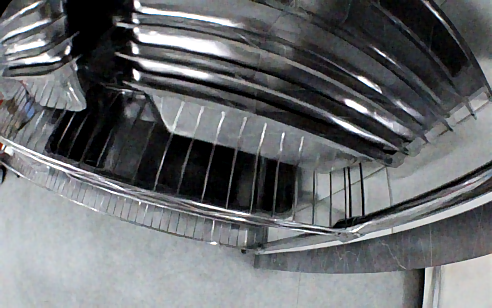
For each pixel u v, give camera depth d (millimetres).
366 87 101
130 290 537
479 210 124
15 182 383
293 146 184
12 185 367
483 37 97
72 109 146
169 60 87
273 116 125
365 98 98
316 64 90
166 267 624
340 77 93
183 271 642
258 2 58
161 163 187
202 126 171
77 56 86
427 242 181
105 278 511
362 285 873
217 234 736
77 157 341
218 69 95
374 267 248
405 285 979
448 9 139
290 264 483
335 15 69
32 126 227
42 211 451
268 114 124
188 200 186
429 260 170
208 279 664
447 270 799
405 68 85
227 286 678
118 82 431
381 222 205
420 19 55
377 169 297
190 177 473
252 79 100
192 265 662
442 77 80
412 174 229
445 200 133
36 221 420
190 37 85
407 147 138
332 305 785
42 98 113
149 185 294
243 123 158
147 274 587
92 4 71
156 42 86
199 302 619
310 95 112
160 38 83
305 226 222
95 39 96
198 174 483
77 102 140
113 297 497
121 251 576
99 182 177
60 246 457
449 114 104
